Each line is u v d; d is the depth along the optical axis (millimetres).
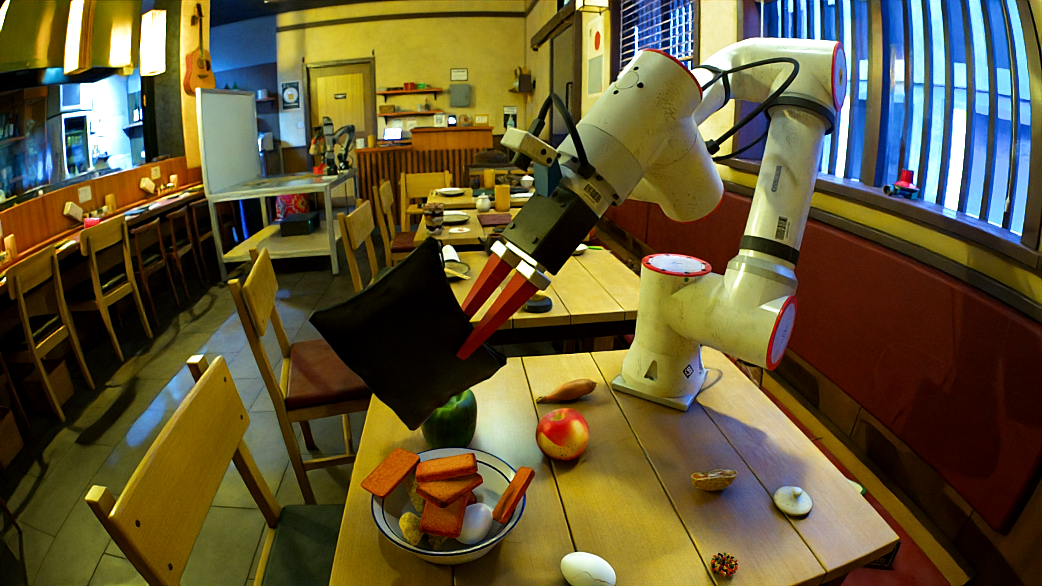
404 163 4694
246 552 1176
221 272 3446
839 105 618
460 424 627
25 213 1797
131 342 2433
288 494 1437
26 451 1302
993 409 593
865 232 984
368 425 719
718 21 1553
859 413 1051
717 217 1681
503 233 446
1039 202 484
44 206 1997
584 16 3260
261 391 2034
